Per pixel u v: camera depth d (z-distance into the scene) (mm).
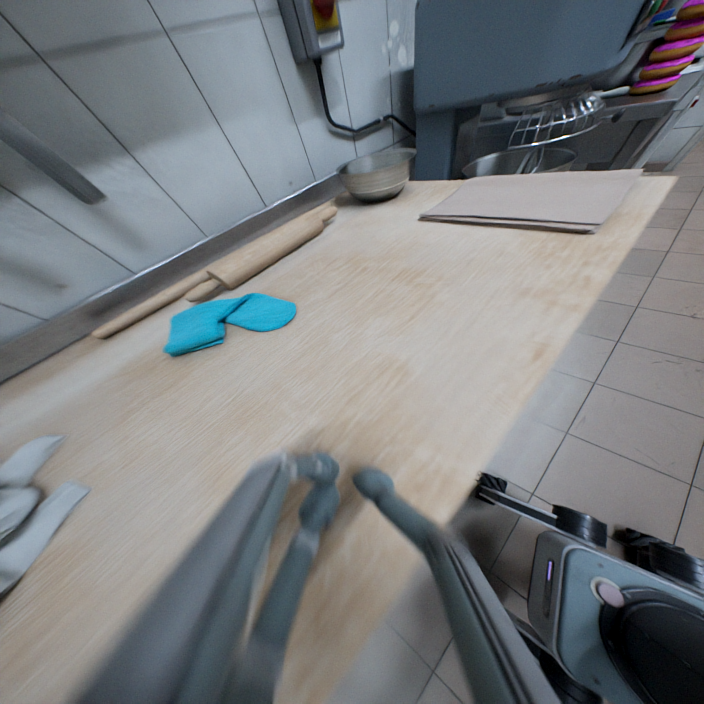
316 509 136
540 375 231
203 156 461
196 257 535
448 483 191
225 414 281
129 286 480
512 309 290
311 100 534
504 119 846
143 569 197
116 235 439
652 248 1347
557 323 264
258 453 241
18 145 294
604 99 749
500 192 475
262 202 587
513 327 273
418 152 760
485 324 284
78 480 265
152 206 451
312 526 126
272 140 526
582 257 322
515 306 292
